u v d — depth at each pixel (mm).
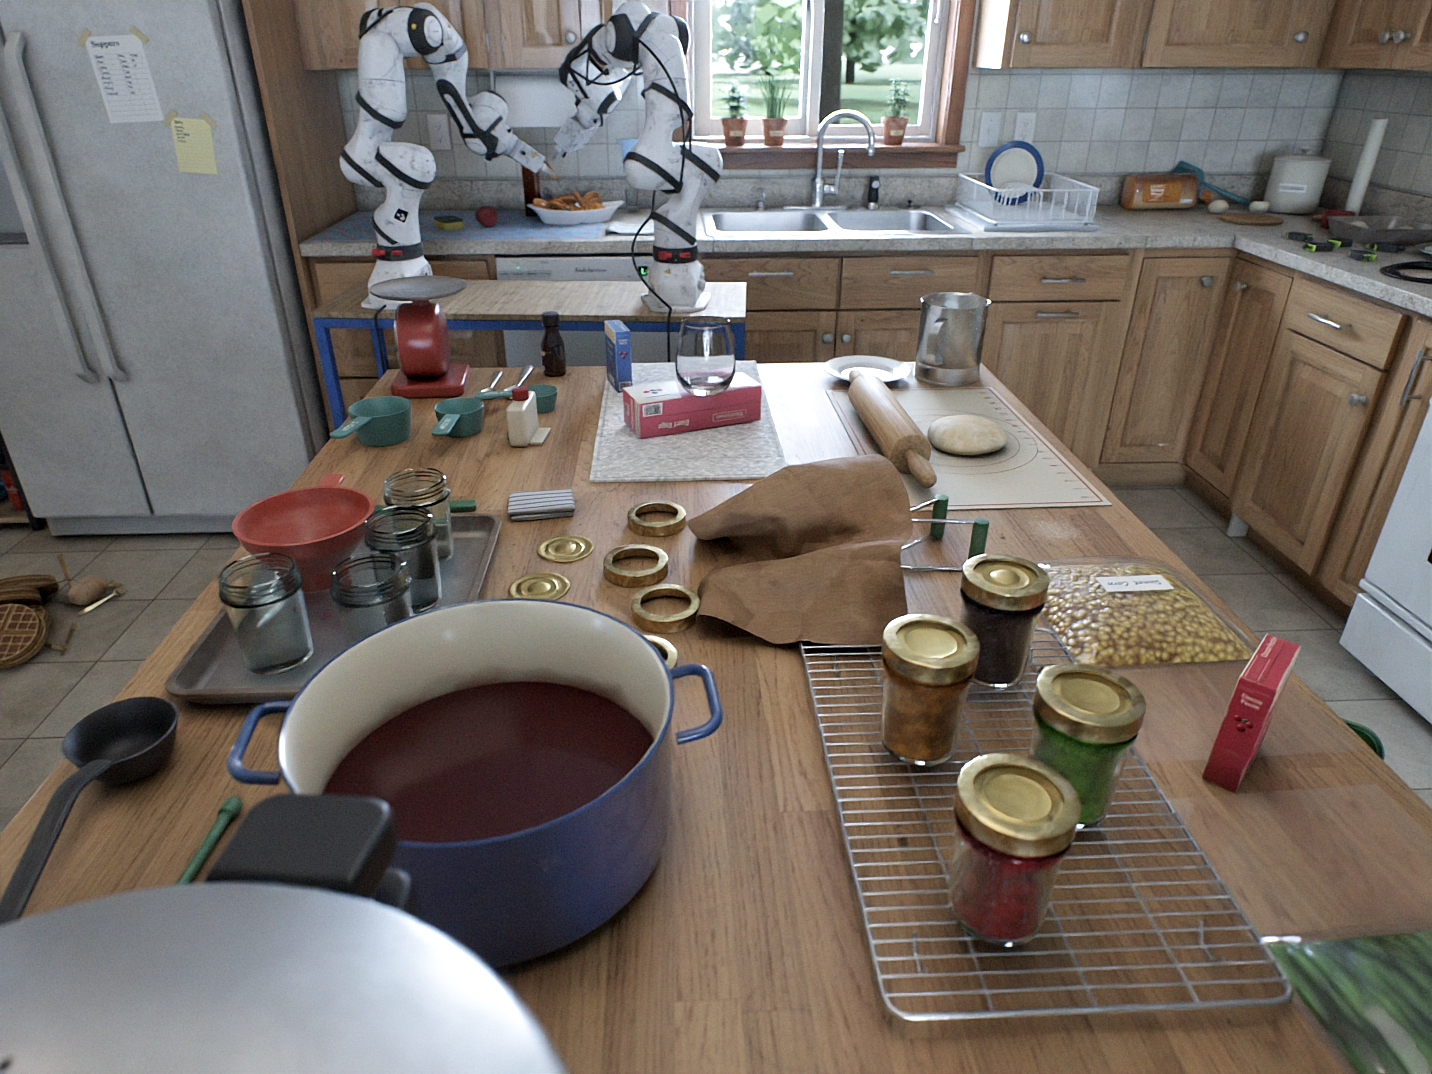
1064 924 620
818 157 3205
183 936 318
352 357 2949
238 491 2923
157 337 2686
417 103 3151
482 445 1362
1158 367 3102
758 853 675
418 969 313
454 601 979
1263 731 711
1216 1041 547
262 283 2628
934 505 1081
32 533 3064
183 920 328
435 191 3273
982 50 3066
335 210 3067
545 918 569
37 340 2675
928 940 589
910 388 1586
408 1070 275
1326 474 2536
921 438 1239
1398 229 2662
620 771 685
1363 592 2400
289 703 654
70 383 2738
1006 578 790
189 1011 284
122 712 767
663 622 921
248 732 622
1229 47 2892
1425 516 2105
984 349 3024
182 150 2458
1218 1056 539
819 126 3340
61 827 641
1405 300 2207
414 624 726
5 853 676
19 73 2303
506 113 2699
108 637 2526
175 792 731
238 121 2463
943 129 3270
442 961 319
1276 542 2740
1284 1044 546
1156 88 3230
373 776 681
